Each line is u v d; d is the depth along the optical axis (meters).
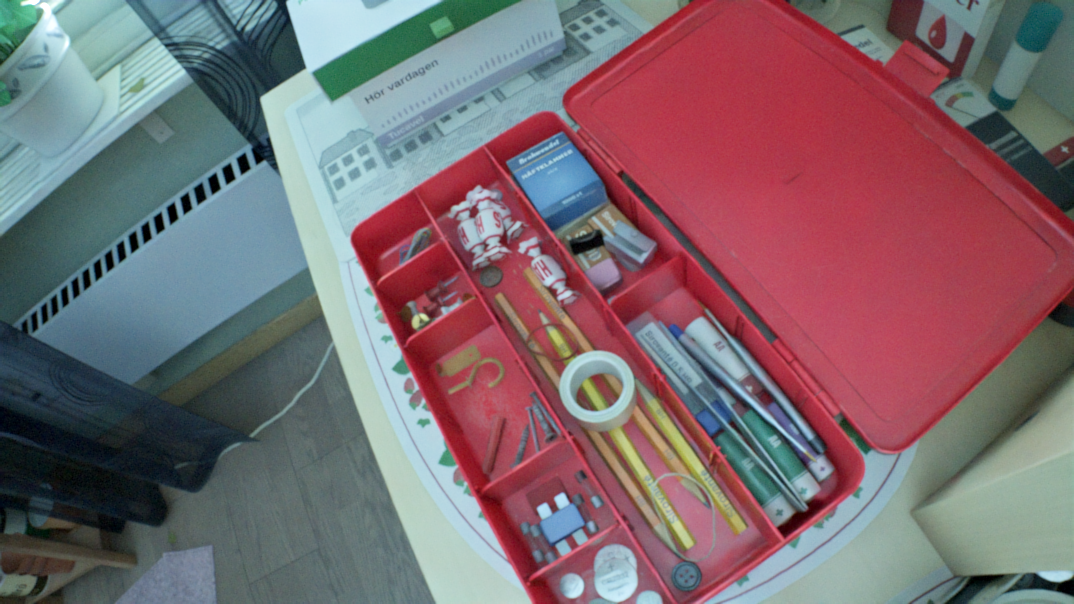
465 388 0.313
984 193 0.243
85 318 0.875
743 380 0.265
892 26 0.360
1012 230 0.231
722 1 0.346
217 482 1.186
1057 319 0.246
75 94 0.584
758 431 0.252
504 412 0.301
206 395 1.306
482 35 0.376
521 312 0.326
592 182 0.321
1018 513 0.150
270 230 0.959
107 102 0.634
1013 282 0.223
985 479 0.170
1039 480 0.134
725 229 0.287
